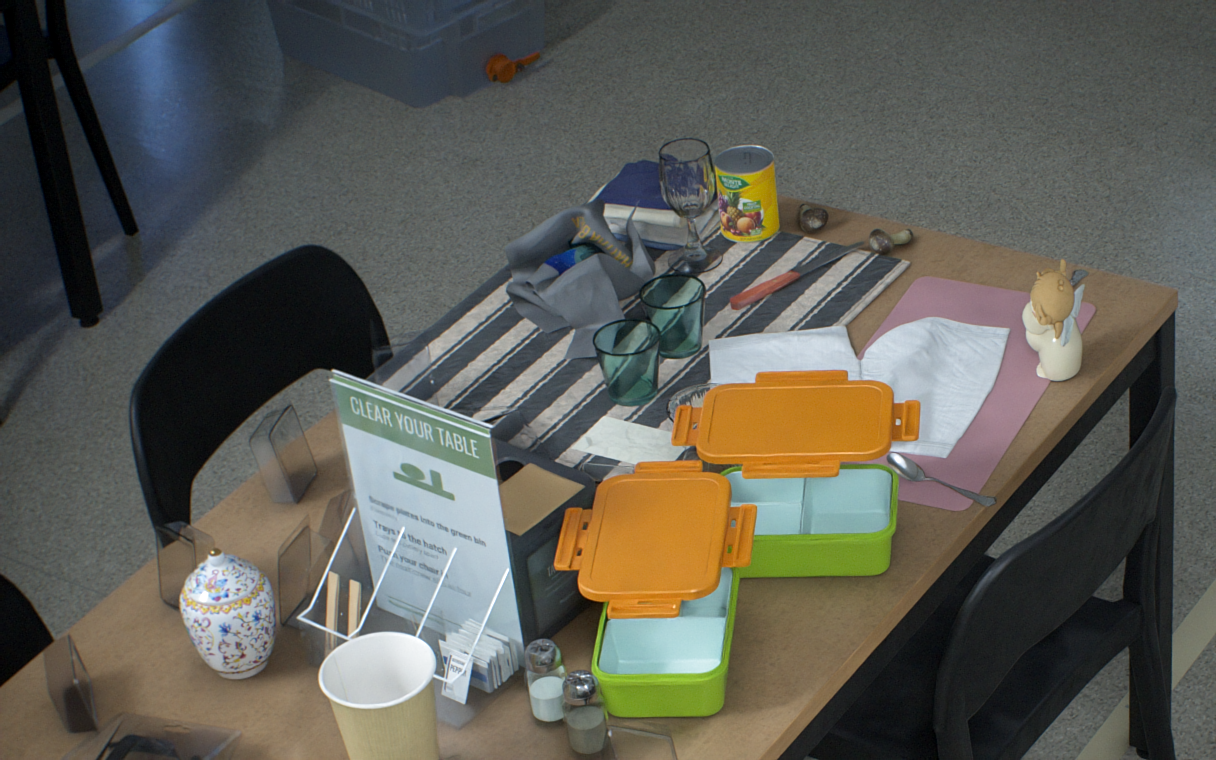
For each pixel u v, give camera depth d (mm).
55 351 4906
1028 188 5148
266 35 5917
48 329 4971
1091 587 3094
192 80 5765
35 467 4604
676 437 2936
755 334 3380
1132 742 3834
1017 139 5305
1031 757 3863
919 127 5367
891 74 5558
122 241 5217
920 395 3255
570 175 5297
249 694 2888
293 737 2827
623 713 2814
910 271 3493
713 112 5470
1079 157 5234
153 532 4427
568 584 2920
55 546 4413
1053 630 3351
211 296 5022
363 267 5067
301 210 5261
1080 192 5125
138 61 5866
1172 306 3419
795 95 5507
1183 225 5008
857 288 3460
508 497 2883
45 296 5070
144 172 5441
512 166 5343
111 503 4502
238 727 2845
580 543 2794
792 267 3510
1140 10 5738
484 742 2804
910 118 5399
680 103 5511
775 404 2962
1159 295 3414
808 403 2960
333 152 5445
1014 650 3018
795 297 3451
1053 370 3261
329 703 2869
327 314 3582
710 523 2795
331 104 5619
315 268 3549
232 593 2841
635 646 2876
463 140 5445
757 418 2942
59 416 4729
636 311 3448
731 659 2889
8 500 4530
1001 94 5460
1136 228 5008
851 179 5214
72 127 5633
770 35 5736
